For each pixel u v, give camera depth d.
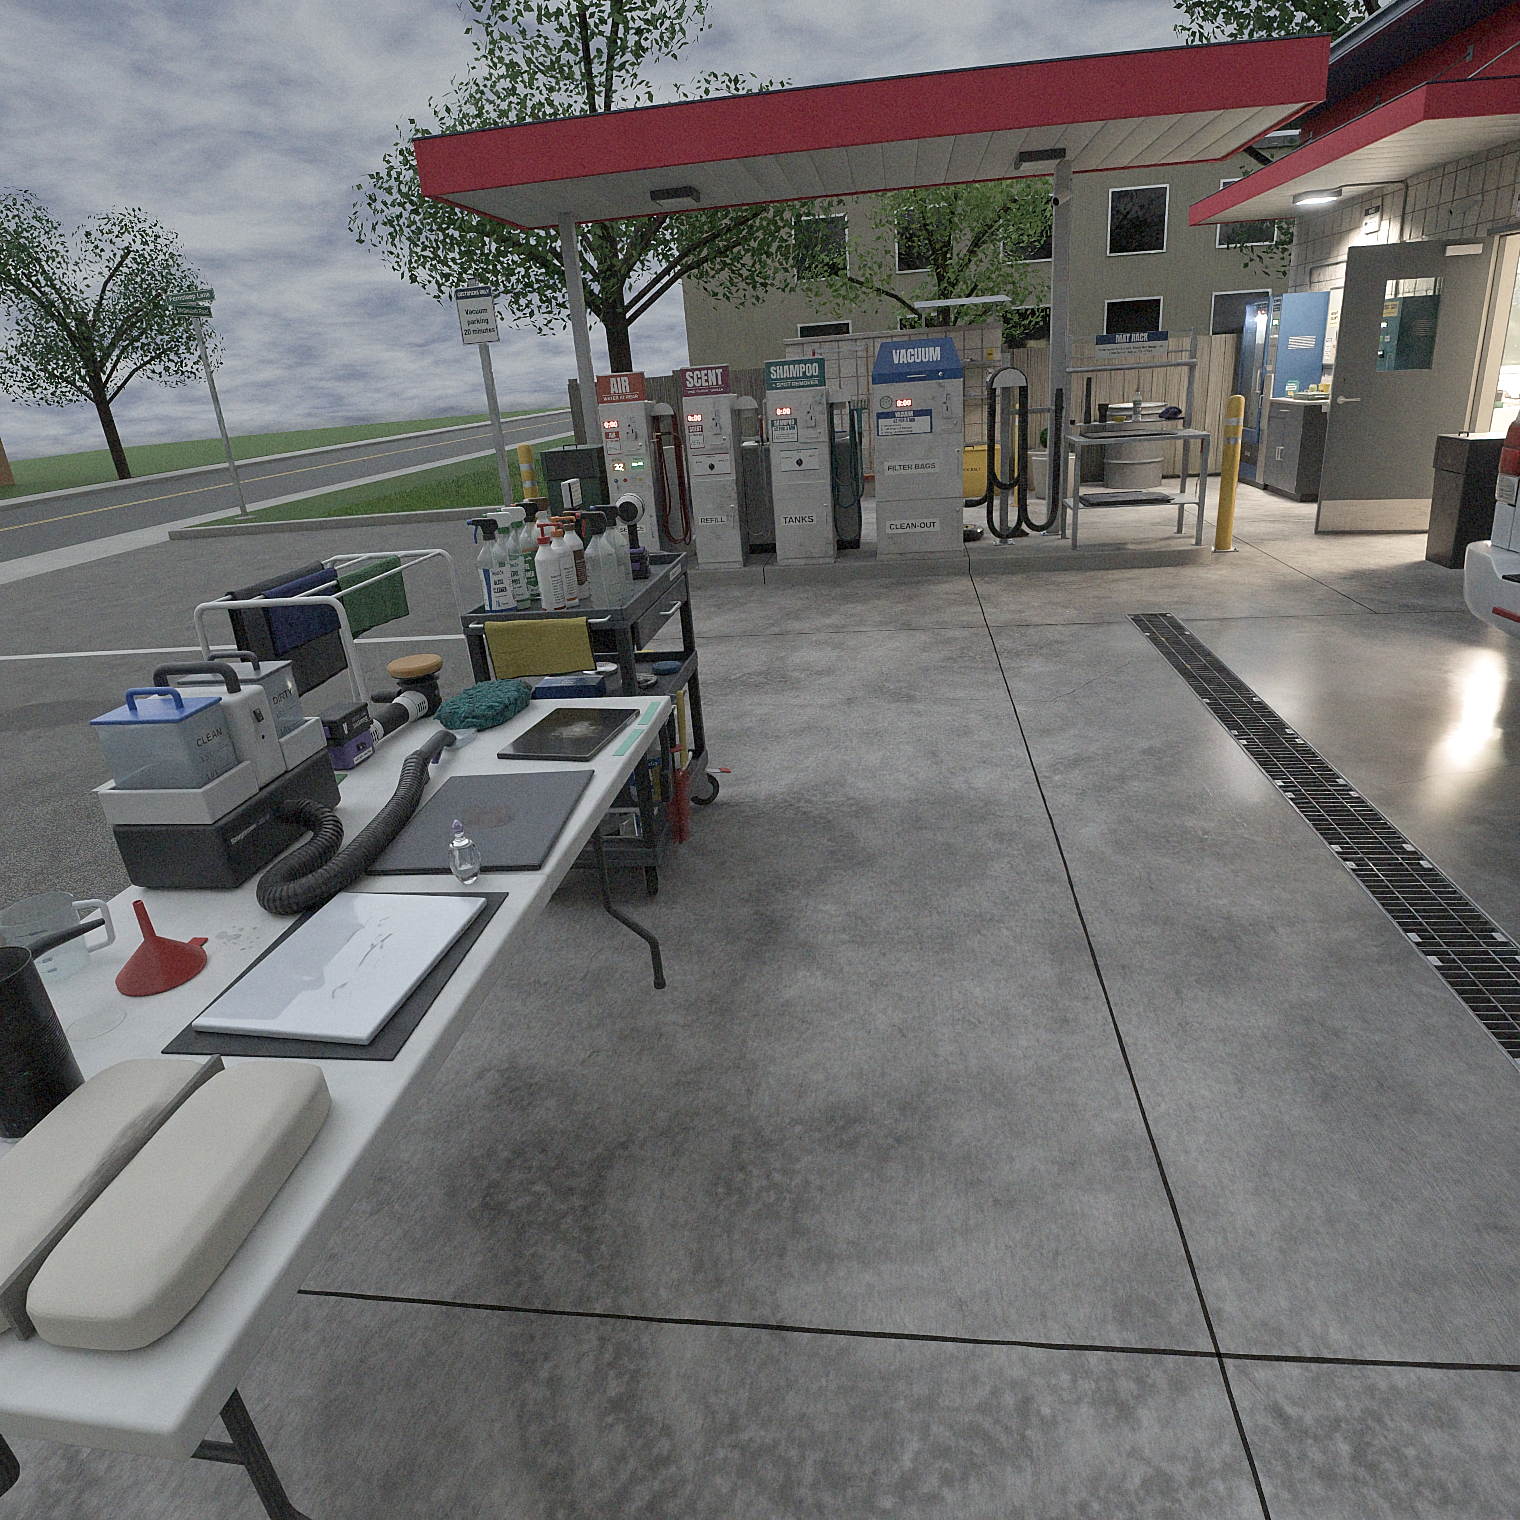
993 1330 1.551
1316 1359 1.454
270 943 1.431
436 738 2.062
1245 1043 2.141
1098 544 7.014
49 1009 1.071
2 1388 0.779
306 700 5.235
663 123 5.664
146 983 1.321
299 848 1.621
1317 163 6.720
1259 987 2.322
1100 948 2.526
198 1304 0.849
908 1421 1.424
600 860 2.386
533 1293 1.681
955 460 6.677
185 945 1.384
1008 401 6.902
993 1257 1.680
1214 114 5.454
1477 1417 1.349
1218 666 4.633
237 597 2.862
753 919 2.794
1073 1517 1.281
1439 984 2.275
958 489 6.748
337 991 1.269
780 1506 1.325
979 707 4.317
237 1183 0.908
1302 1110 1.940
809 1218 1.791
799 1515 1.313
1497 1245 1.609
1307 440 8.640
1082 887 2.819
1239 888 2.748
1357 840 2.948
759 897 2.908
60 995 1.337
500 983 2.585
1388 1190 1.737
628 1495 1.353
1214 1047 2.137
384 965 1.321
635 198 6.785
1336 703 4.042
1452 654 4.515
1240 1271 1.611
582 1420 1.461
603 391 6.847
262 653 2.977
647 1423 1.450
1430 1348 1.453
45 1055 1.058
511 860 1.603
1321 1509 1.260
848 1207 1.808
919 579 6.899
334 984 1.285
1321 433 8.601
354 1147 1.023
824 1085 2.125
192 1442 0.760
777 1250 1.730
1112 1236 1.699
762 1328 1.586
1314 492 8.798
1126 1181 1.811
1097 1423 1.397
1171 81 5.247
